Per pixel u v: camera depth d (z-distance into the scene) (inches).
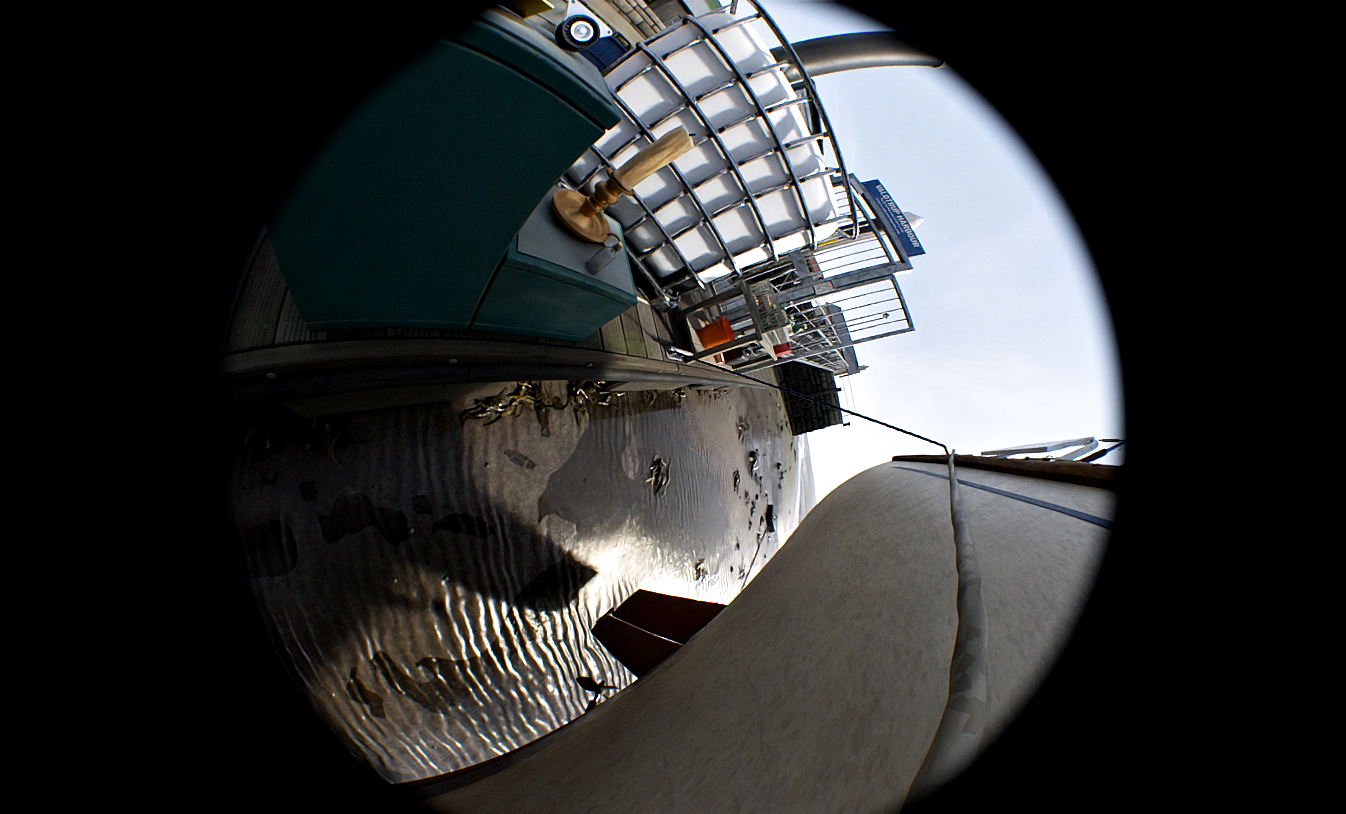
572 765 3.15
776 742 2.68
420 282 9.26
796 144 15.98
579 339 29.95
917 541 8.09
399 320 10.99
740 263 38.56
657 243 36.68
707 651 11.82
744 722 4.12
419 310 11.56
